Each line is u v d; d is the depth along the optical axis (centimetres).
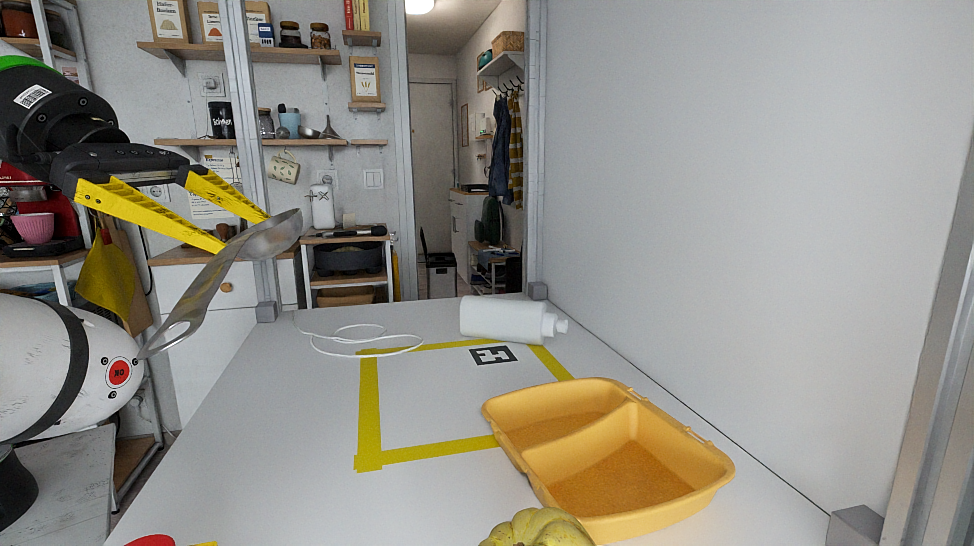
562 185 100.3
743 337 53.2
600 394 62.2
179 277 150.4
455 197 454.1
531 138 107.5
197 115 173.7
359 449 55.1
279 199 187.2
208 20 159.6
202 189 50.9
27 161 39.7
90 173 40.4
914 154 35.3
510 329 84.4
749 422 53.2
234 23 89.6
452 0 361.9
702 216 58.4
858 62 38.8
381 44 183.1
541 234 113.5
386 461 52.8
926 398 32.1
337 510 45.5
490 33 403.5
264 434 58.4
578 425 59.2
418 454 54.0
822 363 43.8
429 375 73.9
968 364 29.6
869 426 40.0
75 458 62.4
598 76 81.7
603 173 82.4
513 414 58.6
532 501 46.4
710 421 59.6
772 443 50.2
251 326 159.4
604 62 79.4
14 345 35.9
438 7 378.0
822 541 41.2
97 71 163.4
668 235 65.4
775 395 49.4
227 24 88.6
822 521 43.4
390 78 186.7
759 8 48.0
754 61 49.1
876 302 38.7
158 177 48.6
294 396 67.8
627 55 72.4
